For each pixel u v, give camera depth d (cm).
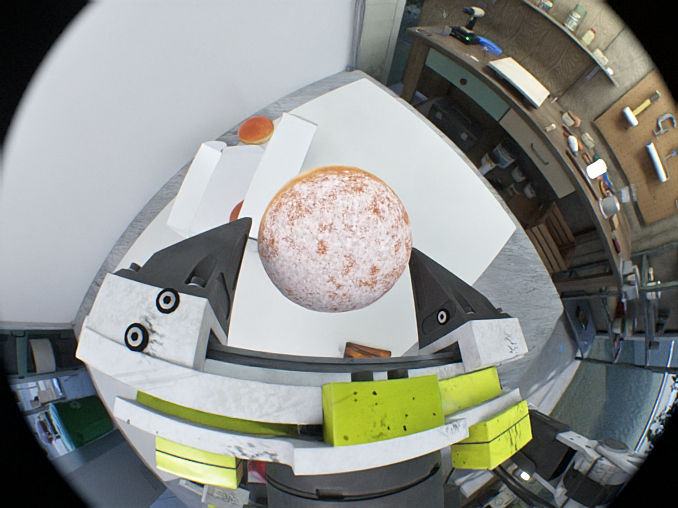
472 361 7.1
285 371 5.7
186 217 41.1
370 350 37.5
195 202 42.4
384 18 84.5
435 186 46.5
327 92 50.8
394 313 41.1
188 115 34.3
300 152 31.4
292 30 31.0
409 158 47.5
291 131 30.8
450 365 7.4
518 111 62.6
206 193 43.5
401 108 50.7
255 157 43.3
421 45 75.6
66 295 27.3
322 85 51.4
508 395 5.9
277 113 48.8
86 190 22.6
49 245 16.8
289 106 49.4
